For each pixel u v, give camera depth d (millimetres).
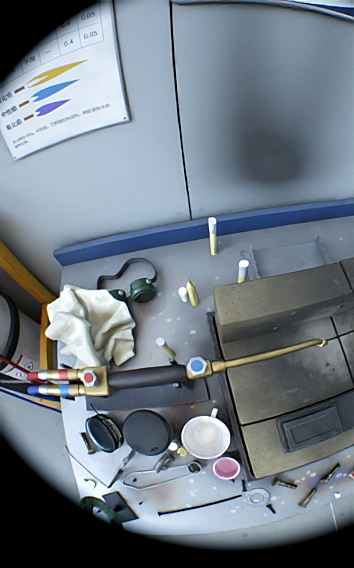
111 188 529
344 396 414
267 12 277
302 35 321
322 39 328
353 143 566
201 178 577
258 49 342
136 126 425
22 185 427
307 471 386
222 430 416
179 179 564
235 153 539
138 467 381
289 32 315
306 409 411
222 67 365
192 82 379
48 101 306
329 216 739
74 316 466
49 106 315
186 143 489
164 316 578
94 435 383
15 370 558
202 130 472
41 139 362
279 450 368
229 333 434
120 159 476
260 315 396
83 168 461
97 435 380
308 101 453
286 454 362
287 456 360
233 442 429
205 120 454
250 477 363
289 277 433
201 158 530
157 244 671
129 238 624
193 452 366
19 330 569
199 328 566
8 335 522
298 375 448
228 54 344
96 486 334
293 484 366
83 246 606
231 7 263
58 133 369
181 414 459
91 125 385
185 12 258
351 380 438
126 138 440
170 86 375
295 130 513
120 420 439
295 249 683
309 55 360
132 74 334
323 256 664
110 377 333
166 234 647
